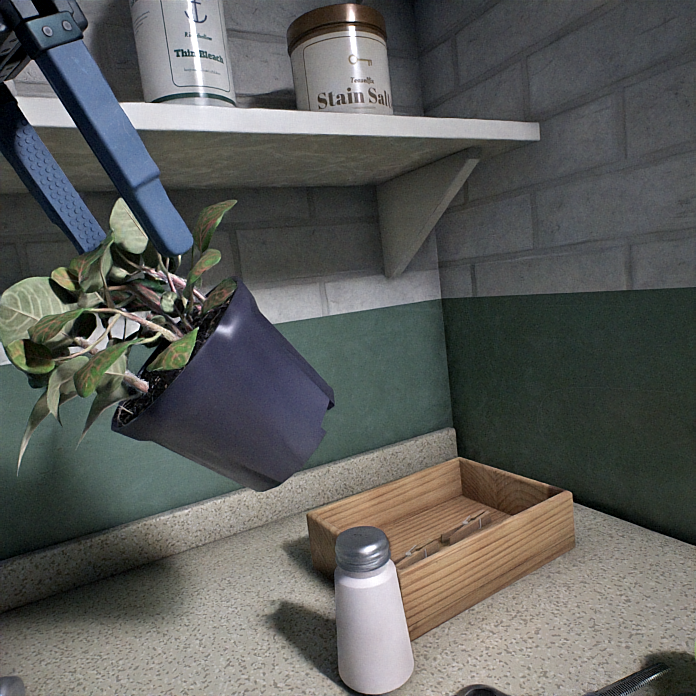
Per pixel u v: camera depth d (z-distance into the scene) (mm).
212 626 474
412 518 613
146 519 604
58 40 217
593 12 523
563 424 638
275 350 316
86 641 474
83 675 430
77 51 224
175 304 296
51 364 248
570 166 573
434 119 509
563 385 629
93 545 572
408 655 381
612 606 437
